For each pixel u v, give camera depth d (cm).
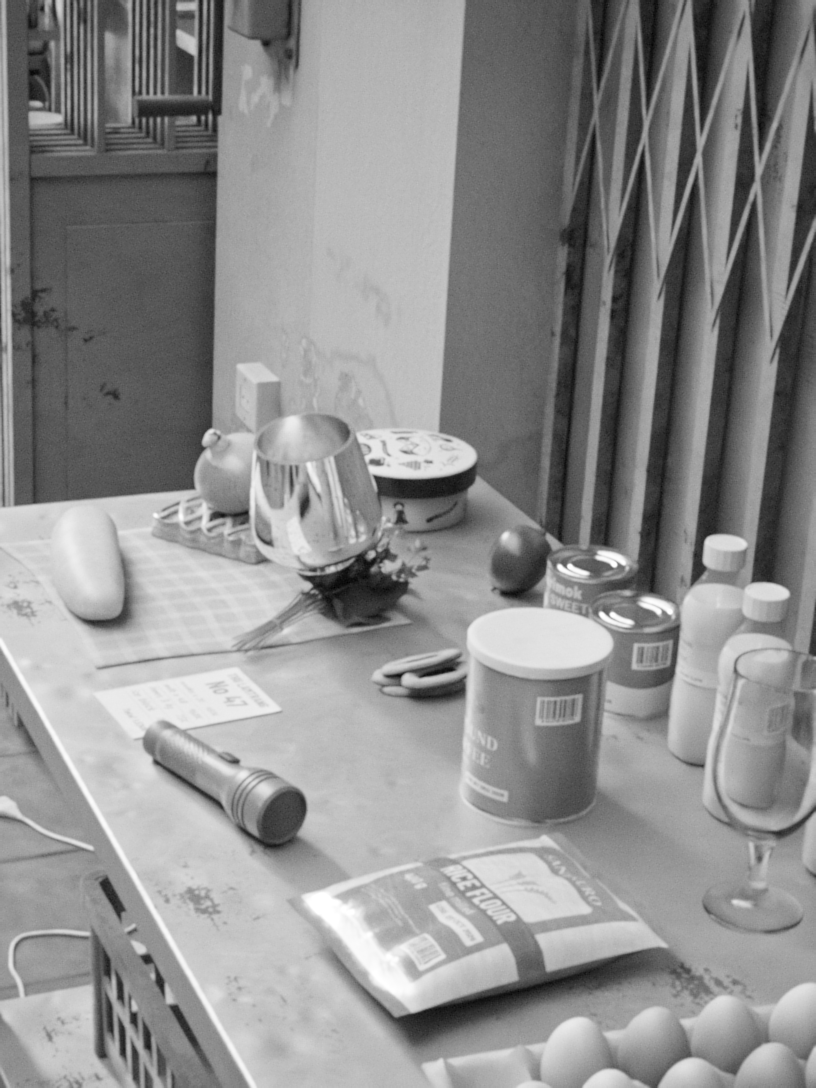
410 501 207.0
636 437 226.4
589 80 225.1
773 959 141.9
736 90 197.5
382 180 245.8
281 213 277.9
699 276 211.4
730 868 152.5
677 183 209.3
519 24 224.4
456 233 230.3
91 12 293.3
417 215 237.7
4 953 274.4
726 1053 125.7
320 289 267.6
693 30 204.0
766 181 198.8
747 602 153.6
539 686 152.4
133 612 187.4
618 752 168.0
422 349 240.0
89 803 156.5
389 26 239.6
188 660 179.3
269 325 286.5
